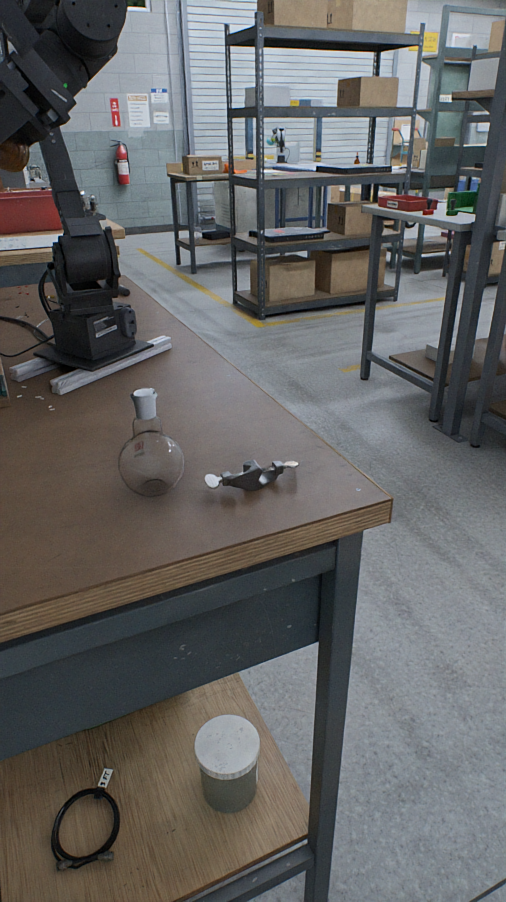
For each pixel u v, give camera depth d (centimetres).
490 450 254.9
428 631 164.3
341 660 72.4
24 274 162.4
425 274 554.7
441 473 238.6
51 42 56.6
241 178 406.6
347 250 451.3
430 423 278.5
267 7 360.6
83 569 52.3
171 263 611.5
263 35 345.7
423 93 862.2
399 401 300.9
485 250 227.2
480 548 196.2
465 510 215.6
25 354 102.4
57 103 55.8
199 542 55.6
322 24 366.0
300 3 356.4
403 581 182.5
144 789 102.1
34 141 63.1
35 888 88.7
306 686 148.6
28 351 103.8
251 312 447.2
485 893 107.7
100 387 89.0
